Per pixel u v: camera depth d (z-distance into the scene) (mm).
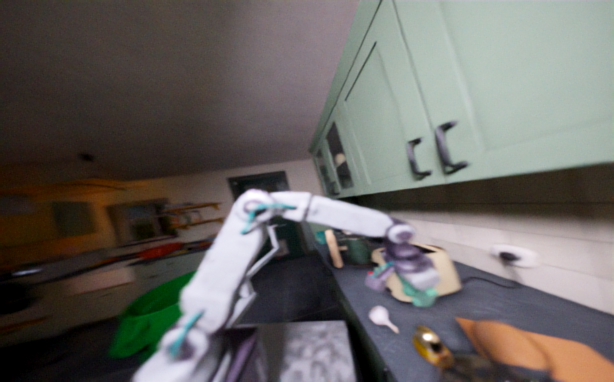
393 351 325
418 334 318
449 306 413
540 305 371
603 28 140
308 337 415
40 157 1243
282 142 1768
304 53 753
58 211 1802
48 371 1118
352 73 492
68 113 866
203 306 196
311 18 613
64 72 655
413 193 733
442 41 249
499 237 466
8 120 844
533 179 371
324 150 989
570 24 153
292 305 1382
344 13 616
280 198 202
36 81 671
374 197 1075
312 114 1299
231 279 199
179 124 1129
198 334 186
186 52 658
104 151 1317
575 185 320
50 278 1615
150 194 2244
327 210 203
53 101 778
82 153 1290
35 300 1533
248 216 190
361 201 1287
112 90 774
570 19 152
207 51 669
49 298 1526
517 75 192
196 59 694
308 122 1419
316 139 1053
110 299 1602
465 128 253
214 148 1621
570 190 327
